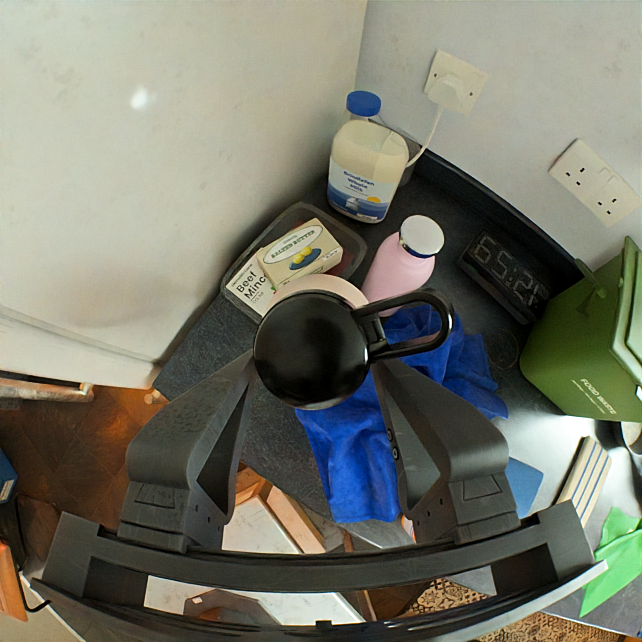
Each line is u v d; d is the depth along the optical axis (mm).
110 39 109
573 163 308
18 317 178
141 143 196
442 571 52
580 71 202
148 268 305
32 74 84
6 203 119
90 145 156
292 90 309
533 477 388
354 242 439
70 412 1209
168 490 65
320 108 389
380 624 59
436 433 76
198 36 160
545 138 318
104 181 188
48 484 1088
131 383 400
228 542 444
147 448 67
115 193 206
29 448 1126
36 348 204
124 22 107
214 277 457
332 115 432
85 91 123
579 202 356
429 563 54
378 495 378
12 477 1020
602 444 412
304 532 872
